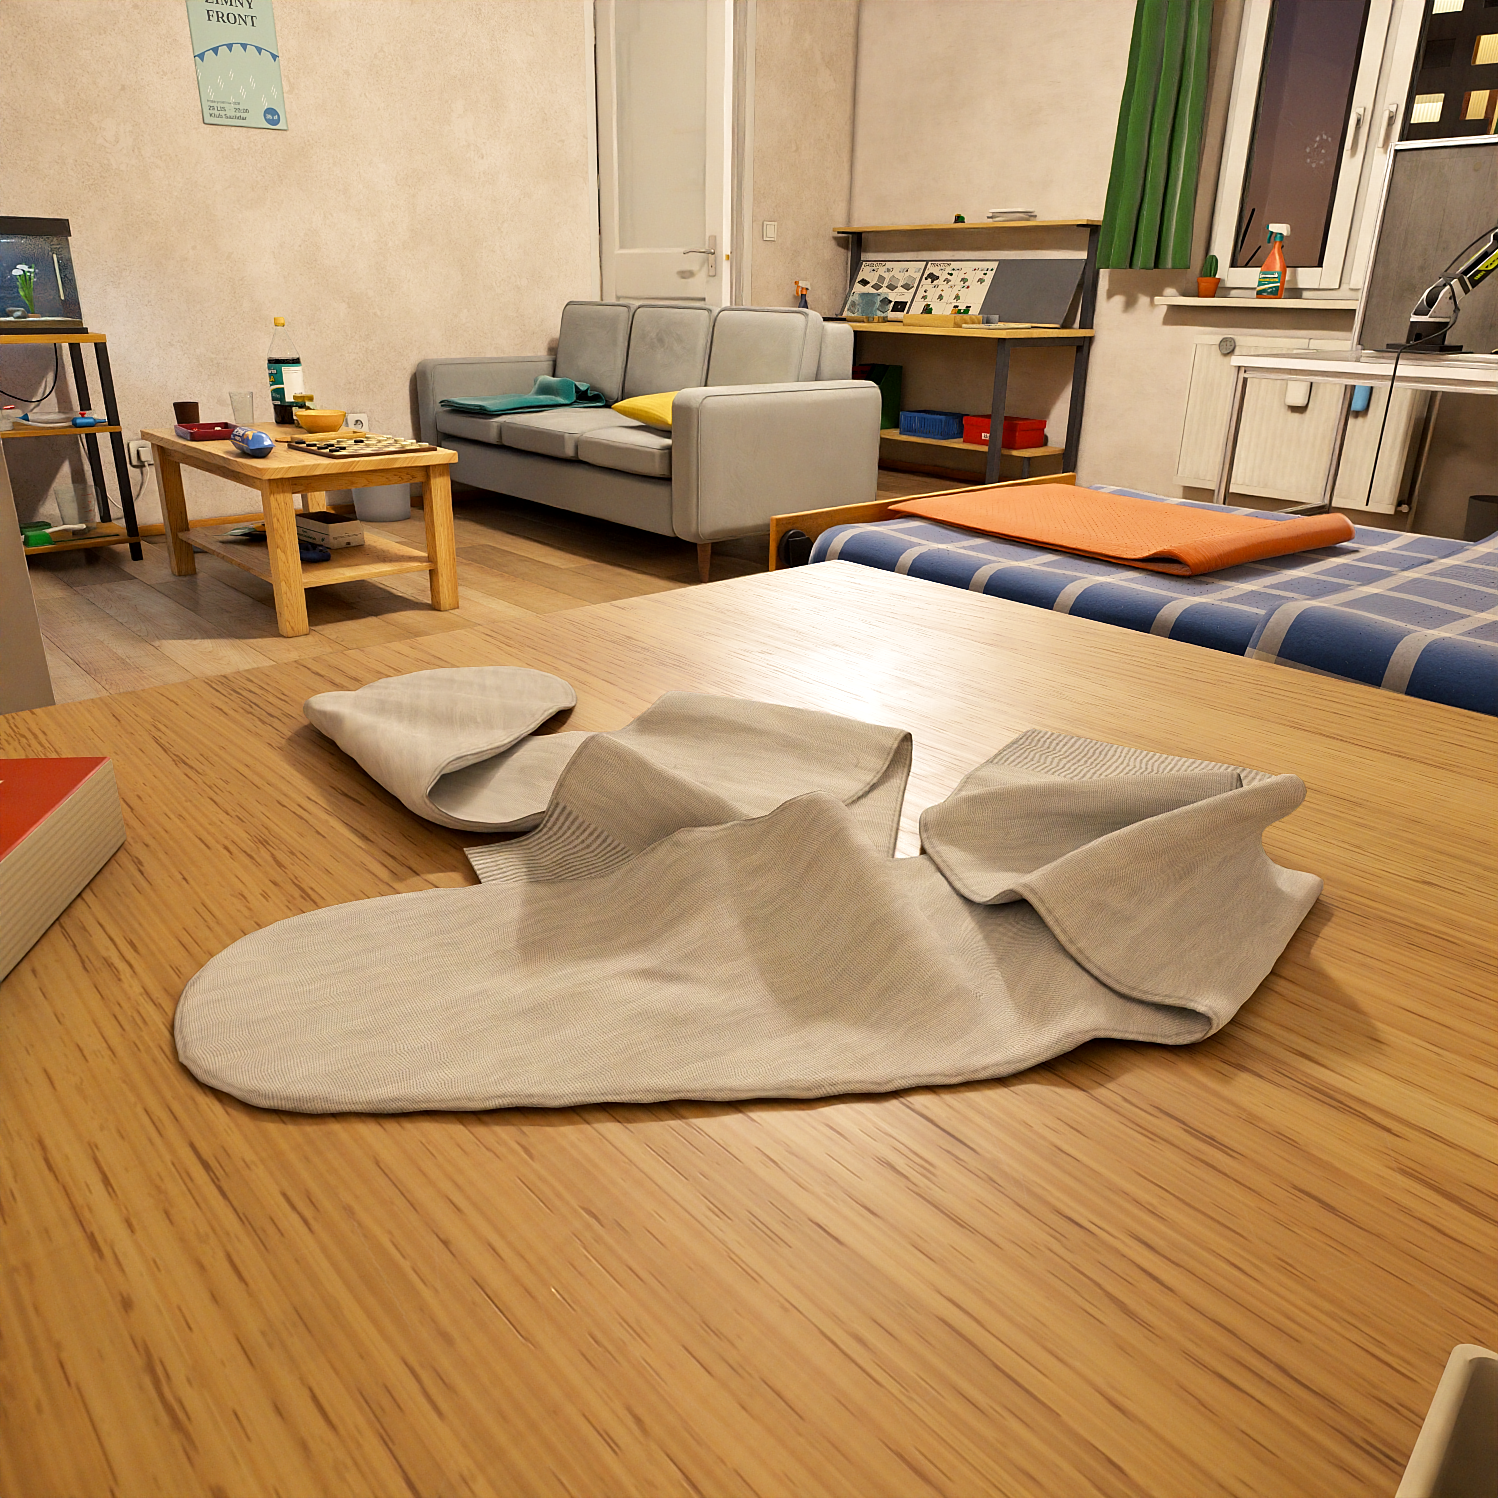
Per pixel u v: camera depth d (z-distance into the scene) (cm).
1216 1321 18.4
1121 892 28.1
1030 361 552.9
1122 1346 18.0
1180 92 460.1
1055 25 505.8
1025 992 26.1
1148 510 228.5
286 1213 20.3
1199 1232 20.2
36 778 30.9
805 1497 15.6
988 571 187.7
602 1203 20.6
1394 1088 23.9
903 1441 16.4
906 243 590.6
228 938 28.7
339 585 367.7
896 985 25.8
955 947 28.3
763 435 370.0
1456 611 158.7
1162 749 41.6
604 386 473.2
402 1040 24.5
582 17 487.1
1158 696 47.0
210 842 33.5
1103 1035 24.7
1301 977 27.8
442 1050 24.2
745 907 28.5
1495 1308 18.8
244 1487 15.7
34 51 371.4
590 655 51.0
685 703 41.5
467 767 38.4
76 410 407.2
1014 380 561.8
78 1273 19.0
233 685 46.5
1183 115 460.7
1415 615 155.9
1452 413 426.8
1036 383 553.1
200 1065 23.7
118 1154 21.5
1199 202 479.5
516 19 469.3
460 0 452.9
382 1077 23.4
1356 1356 17.9
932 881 31.5
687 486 362.5
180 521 371.2
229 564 392.5
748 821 30.1
